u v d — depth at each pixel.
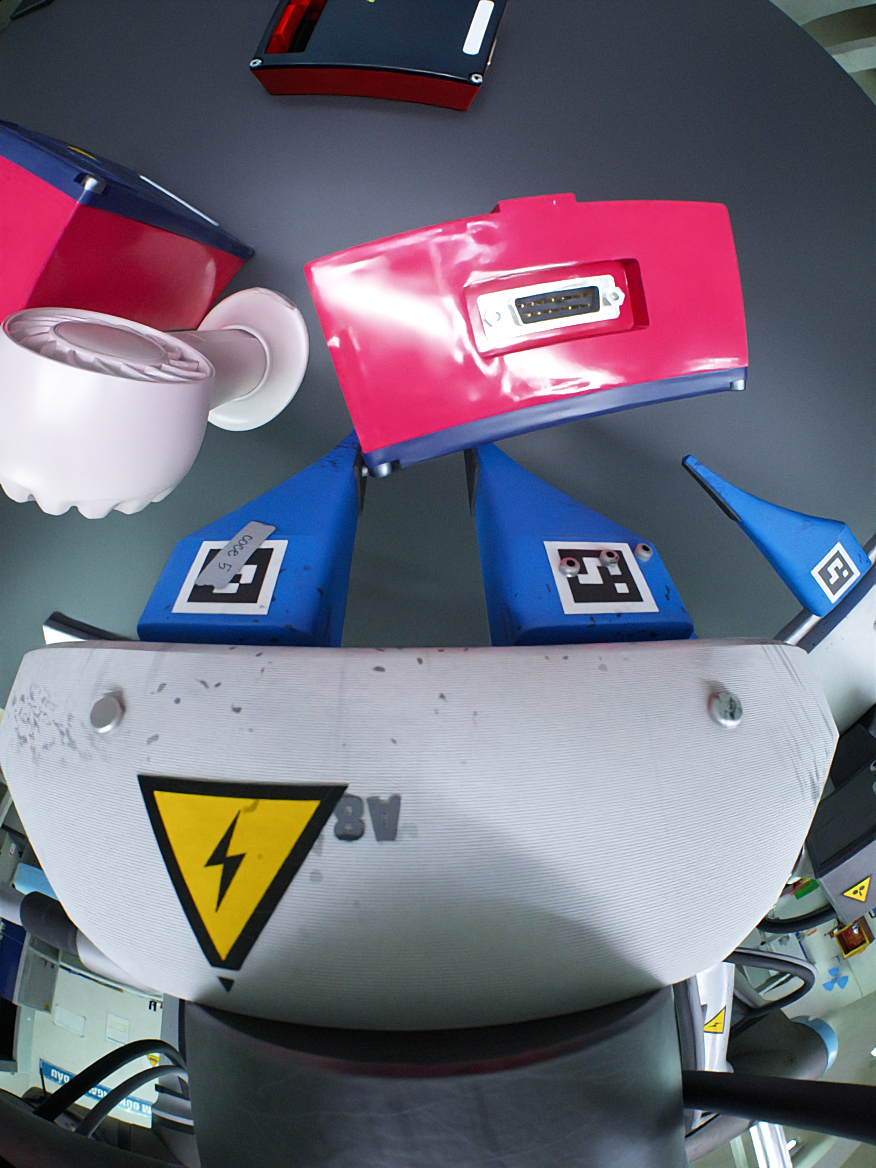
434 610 0.330
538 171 0.181
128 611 0.294
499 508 0.094
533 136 0.168
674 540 0.325
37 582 0.266
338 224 0.188
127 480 0.086
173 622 0.064
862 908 0.076
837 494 0.323
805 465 0.302
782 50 0.094
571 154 0.175
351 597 0.314
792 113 0.135
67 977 1.675
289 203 0.176
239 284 0.197
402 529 0.292
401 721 0.052
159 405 0.083
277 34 0.091
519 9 0.108
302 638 0.068
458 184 0.183
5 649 0.293
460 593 0.325
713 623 0.381
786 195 0.180
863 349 0.247
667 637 0.076
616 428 0.272
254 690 0.052
